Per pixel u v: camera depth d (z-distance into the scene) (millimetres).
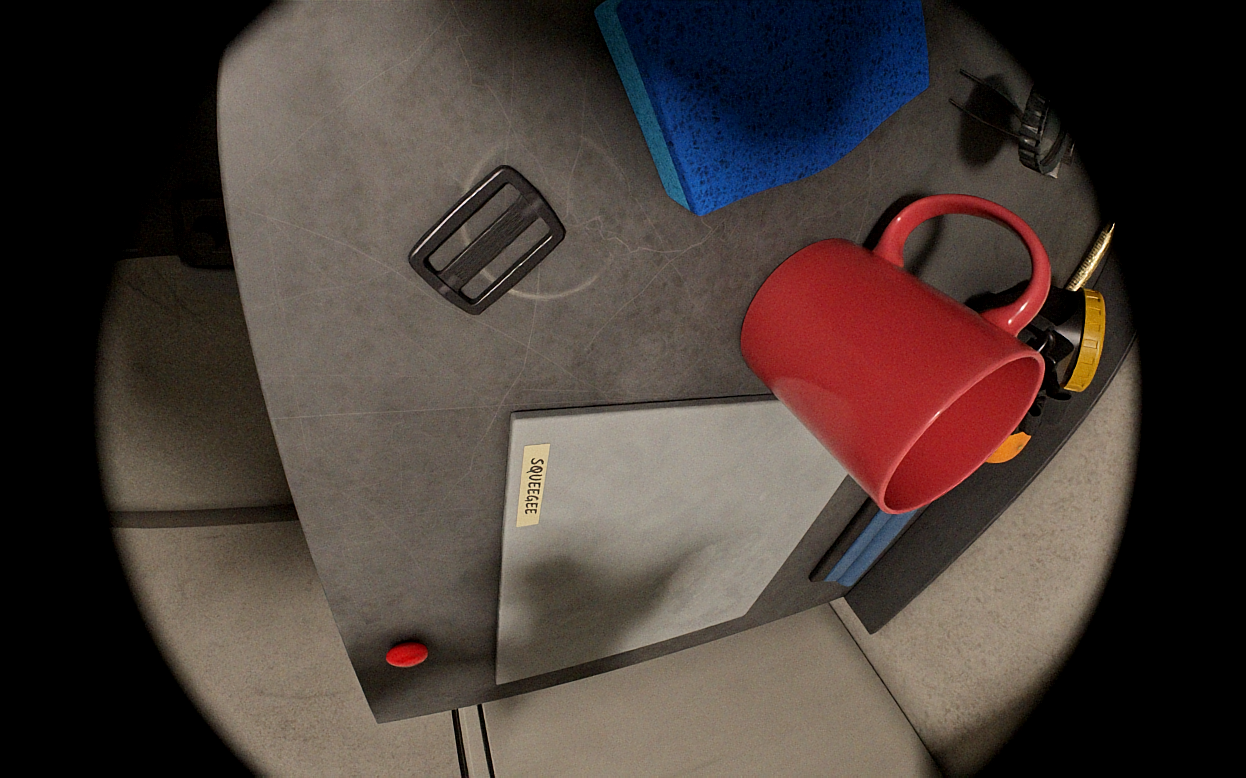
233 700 793
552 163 144
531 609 304
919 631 515
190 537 1044
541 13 116
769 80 123
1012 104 178
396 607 265
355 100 114
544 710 452
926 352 144
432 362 173
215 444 1021
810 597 545
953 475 187
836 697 526
